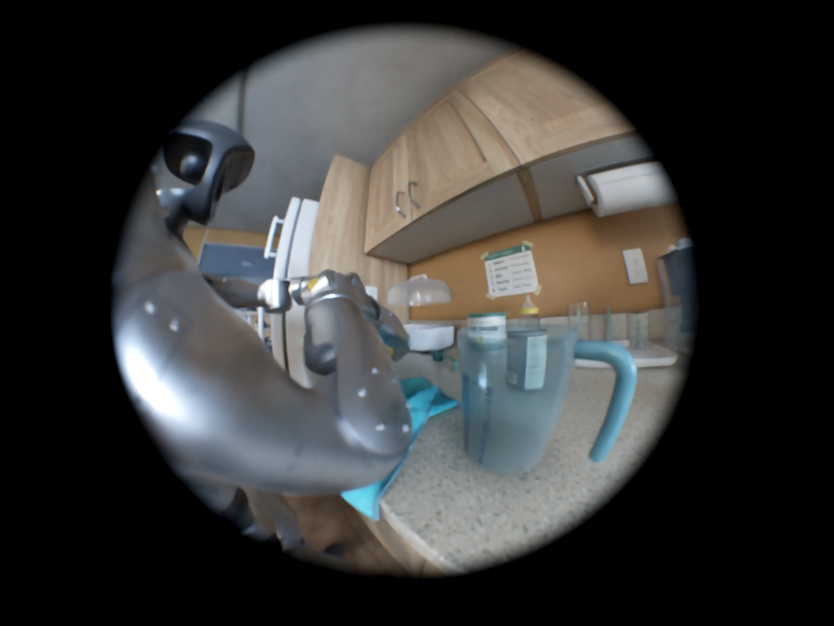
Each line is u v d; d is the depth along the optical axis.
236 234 1.508
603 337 0.264
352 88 0.375
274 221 0.556
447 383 0.259
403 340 0.262
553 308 0.413
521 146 0.214
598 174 0.136
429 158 0.453
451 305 0.754
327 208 0.686
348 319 0.111
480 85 0.229
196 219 0.081
